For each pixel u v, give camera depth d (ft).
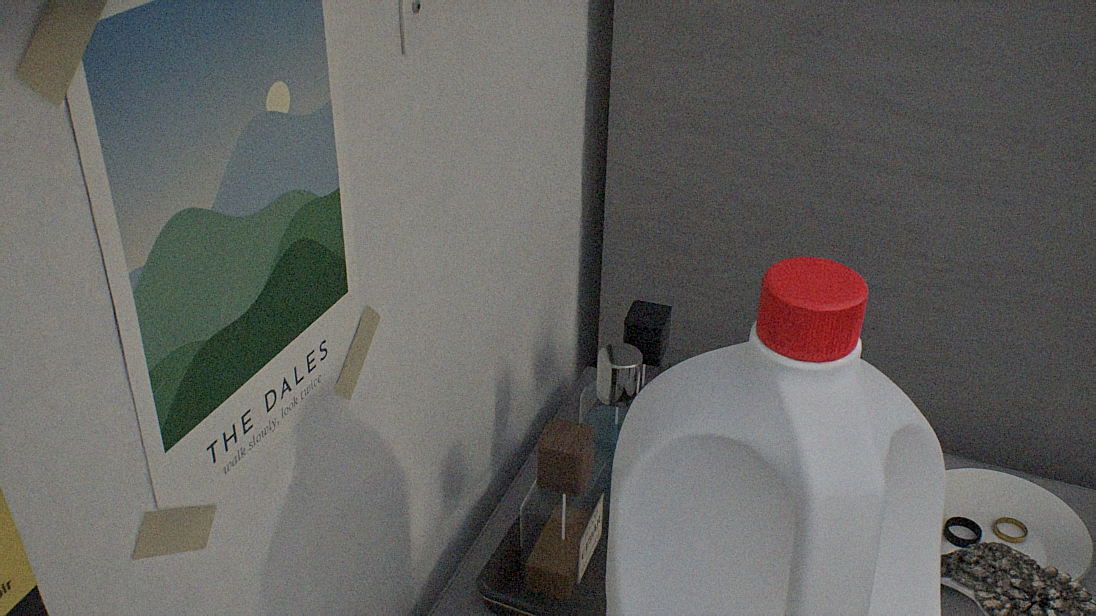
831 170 2.371
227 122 1.304
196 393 1.361
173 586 1.411
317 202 1.528
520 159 2.237
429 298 1.962
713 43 2.328
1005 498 2.335
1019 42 2.100
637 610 1.229
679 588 1.227
